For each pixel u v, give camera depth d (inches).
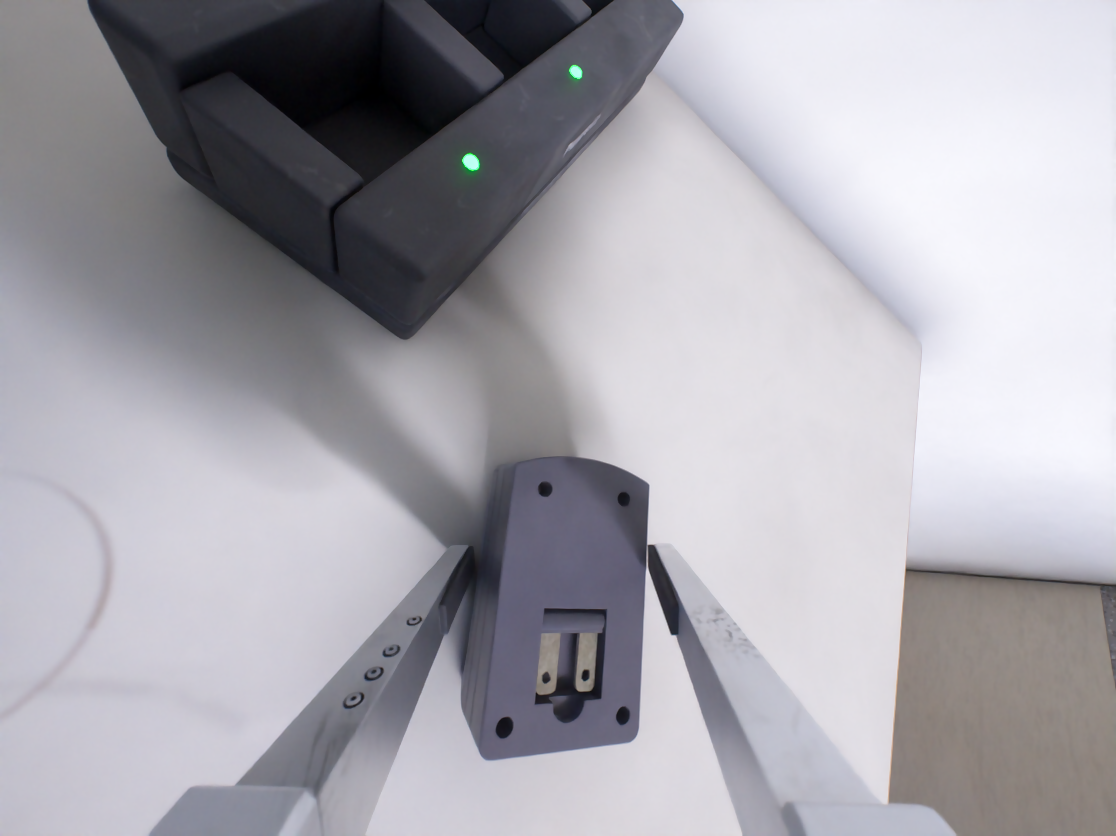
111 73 5.54
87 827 3.74
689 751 6.31
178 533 4.55
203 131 4.24
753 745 2.42
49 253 4.75
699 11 10.17
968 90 9.06
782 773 2.25
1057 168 9.32
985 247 11.05
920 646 21.99
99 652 4.06
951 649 20.92
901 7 8.63
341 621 4.94
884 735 8.06
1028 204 10.00
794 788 2.16
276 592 4.76
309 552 5.00
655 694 6.33
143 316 4.95
